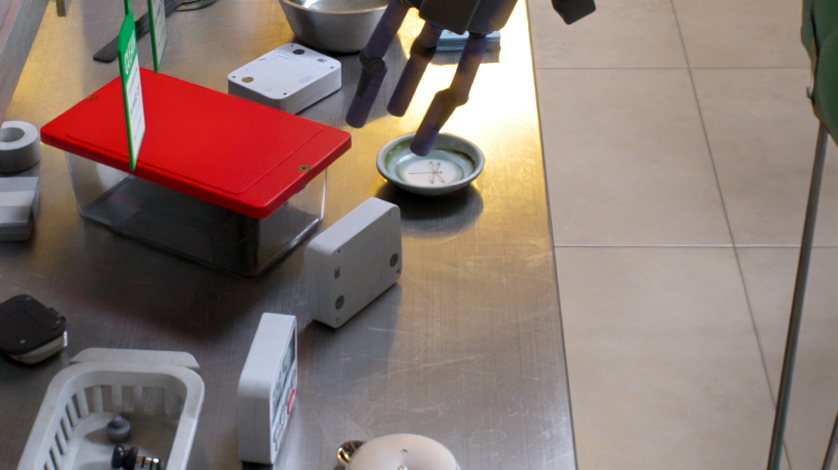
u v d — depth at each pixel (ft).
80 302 5.062
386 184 5.526
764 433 8.735
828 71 4.390
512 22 6.388
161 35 4.007
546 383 4.699
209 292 5.083
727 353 9.262
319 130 5.239
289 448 4.516
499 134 5.752
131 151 3.611
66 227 5.381
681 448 8.662
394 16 4.031
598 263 9.963
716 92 11.492
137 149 3.667
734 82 11.592
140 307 5.034
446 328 4.910
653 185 10.606
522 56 6.177
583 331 9.454
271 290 5.082
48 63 6.240
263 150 5.155
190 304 5.038
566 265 9.956
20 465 4.272
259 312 4.997
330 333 4.907
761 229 10.191
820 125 5.073
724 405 8.919
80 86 6.097
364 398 4.671
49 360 4.846
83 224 5.392
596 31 12.229
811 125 11.118
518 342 4.848
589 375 9.147
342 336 4.894
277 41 6.323
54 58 6.269
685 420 8.833
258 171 5.062
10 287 5.133
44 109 5.975
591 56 11.939
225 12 6.521
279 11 6.514
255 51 6.267
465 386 4.699
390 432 4.556
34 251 5.281
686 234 10.172
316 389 4.708
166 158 5.135
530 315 4.947
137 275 5.163
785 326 9.436
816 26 4.548
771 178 10.630
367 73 4.088
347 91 6.013
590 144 11.012
